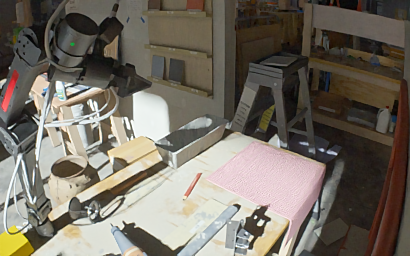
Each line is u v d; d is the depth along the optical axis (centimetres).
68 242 68.8
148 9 187.1
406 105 66.5
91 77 43.4
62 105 191.1
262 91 324.2
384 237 28.1
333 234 164.6
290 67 123.9
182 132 113.8
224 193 90.1
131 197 88.1
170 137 109.1
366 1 1047.3
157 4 180.2
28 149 52.6
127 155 223.9
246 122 142.0
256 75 128.5
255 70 127.8
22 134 51.0
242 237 61.4
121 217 79.9
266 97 166.2
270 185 92.3
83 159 183.1
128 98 255.6
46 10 778.7
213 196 88.9
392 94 273.4
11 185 48.0
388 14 985.8
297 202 83.5
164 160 104.7
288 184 92.1
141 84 51.8
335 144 272.3
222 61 167.9
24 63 40.6
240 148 114.8
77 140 222.3
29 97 428.0
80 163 194.6
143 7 196.7
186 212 82.5
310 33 269.1
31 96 432.0
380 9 1834.3
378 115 260.5
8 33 696.6
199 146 108.5
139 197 88.2
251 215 80.3
